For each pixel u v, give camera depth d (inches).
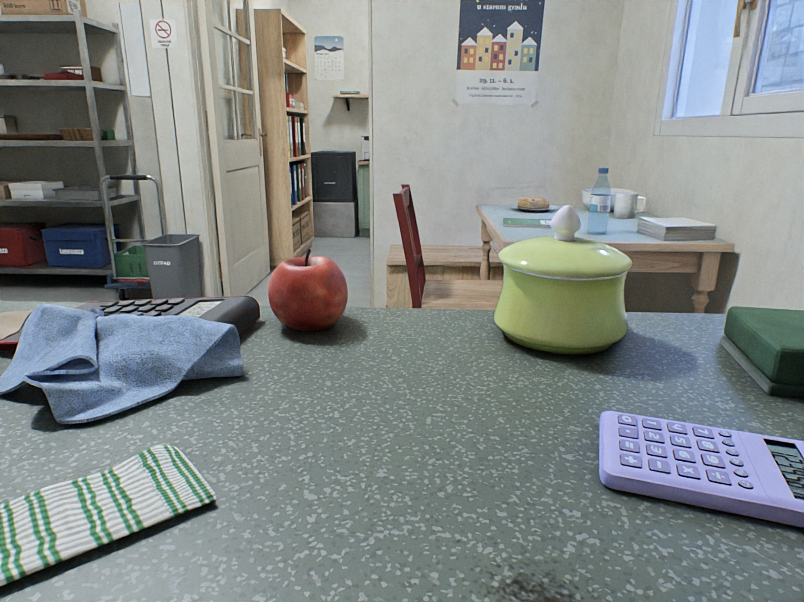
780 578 8.77
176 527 9.82
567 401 14.40
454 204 121.36
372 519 10.02
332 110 230.86
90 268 150.10
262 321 20.38
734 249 69.05
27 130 156.85
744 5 68.19
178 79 117.03
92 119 137.55
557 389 15.06
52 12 133.72
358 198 222.77
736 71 69.88
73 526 9.52
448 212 121.92
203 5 117.34
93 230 147.92
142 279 135.61
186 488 10.52
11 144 140.41
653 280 92.51
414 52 113.17
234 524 9.89
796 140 58.19
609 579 8.71
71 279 163.46
